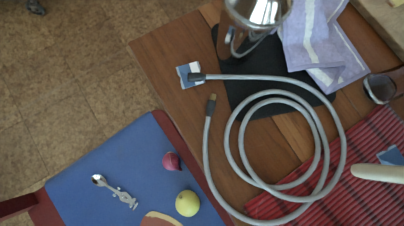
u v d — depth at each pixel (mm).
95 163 567
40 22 1124
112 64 1106
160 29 346
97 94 1067
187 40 345
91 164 565
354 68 355
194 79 317
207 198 574
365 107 345
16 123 1008
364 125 335
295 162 317
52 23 1128
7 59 1069
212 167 306
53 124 1020
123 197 552
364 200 311
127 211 551
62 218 535
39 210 537
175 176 579
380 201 312
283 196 289
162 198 565
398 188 319
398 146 332
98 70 1093
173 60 336
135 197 558
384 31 365
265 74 339
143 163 579
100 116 1045
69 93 1057
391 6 371
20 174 963
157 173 576
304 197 291
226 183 303
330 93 341
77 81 1073
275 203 299
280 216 296
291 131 327
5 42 1086
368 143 329
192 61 338
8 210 460
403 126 339
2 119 1006
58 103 1042
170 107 320
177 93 325
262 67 341
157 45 339
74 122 1029
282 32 341
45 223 532
